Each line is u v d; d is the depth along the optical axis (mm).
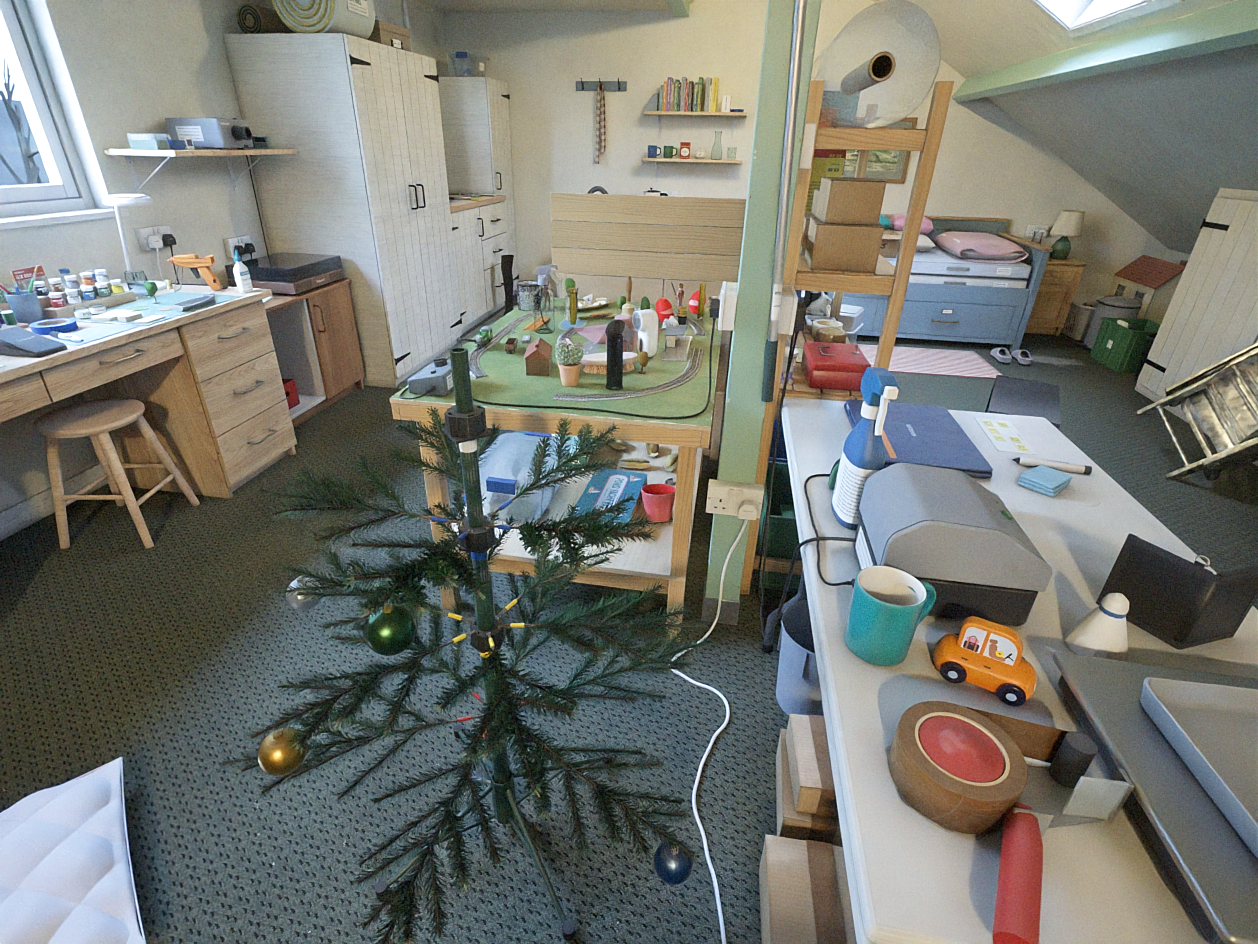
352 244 3284
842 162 2212
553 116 5186
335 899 1193
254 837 1295
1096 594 887
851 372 1698
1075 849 562
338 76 2926
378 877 1229
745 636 1851
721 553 1790
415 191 3519
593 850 1284
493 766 1243
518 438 2317
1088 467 1207
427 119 3645
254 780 1409
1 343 1738
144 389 2325
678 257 2780
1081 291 5071
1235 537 2379
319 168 3135
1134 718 637
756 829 1330
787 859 1159
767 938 1078
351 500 977
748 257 1417
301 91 2985
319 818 1333
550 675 1702
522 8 4780
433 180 3789
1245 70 2355
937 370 4092
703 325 2238
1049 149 4684
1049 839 570
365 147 3073
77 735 1505
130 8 2493
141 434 2427
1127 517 1075
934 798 570
